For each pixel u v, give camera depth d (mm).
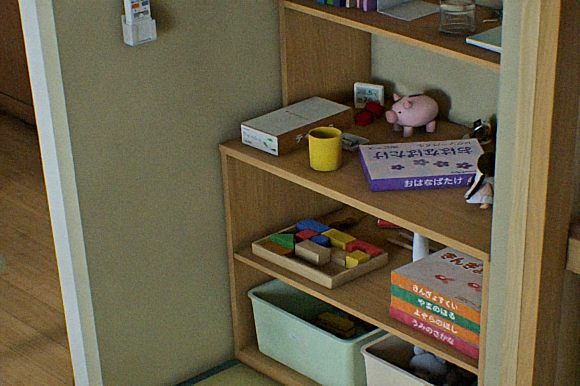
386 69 3832
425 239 3673
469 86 3635
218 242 3785
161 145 3515
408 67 3768
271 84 3678
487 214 3248
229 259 3832
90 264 3520
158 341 3787
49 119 3353
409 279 3385
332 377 3765
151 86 3418
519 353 3147
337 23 3718
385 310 3523
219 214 3745
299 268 3679
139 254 3615
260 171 3752
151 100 3436
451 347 3364
